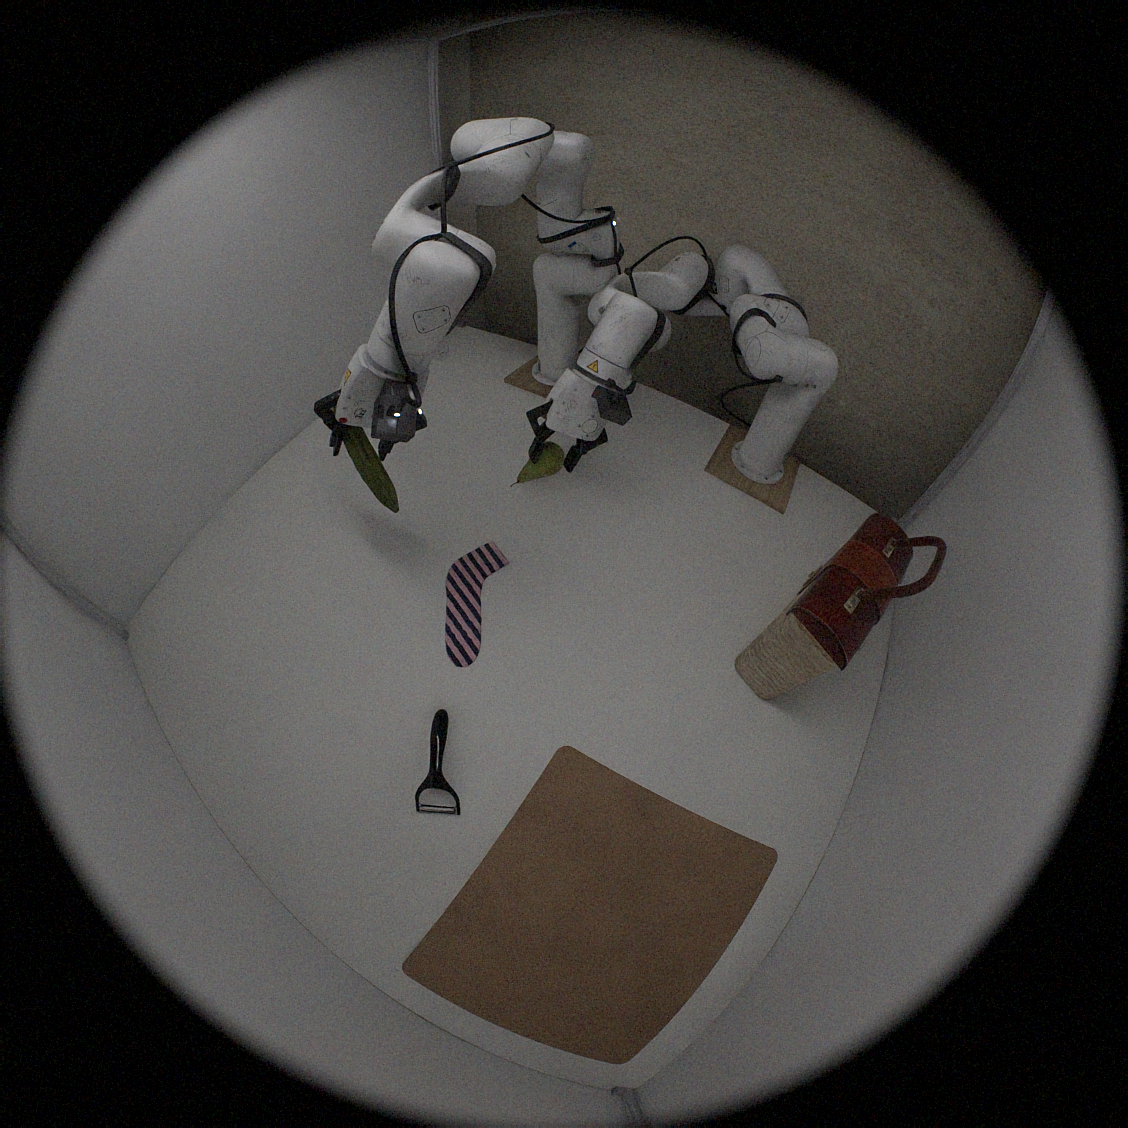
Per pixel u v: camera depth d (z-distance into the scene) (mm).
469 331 1072
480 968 357
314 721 526
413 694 558
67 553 363
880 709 525
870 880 297
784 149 396
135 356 366
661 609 634
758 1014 244
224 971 149
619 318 490
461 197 343
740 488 762
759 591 653
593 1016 315
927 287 433
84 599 423
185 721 494
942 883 179
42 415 193
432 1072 174
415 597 636
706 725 542
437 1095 125
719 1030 262
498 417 856
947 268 356
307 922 362
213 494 702
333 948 346
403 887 415
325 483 761
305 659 574
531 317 1200
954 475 541
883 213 376
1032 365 244
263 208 403
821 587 417
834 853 407
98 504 419
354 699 548
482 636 607
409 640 599
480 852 450
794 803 475
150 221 194
